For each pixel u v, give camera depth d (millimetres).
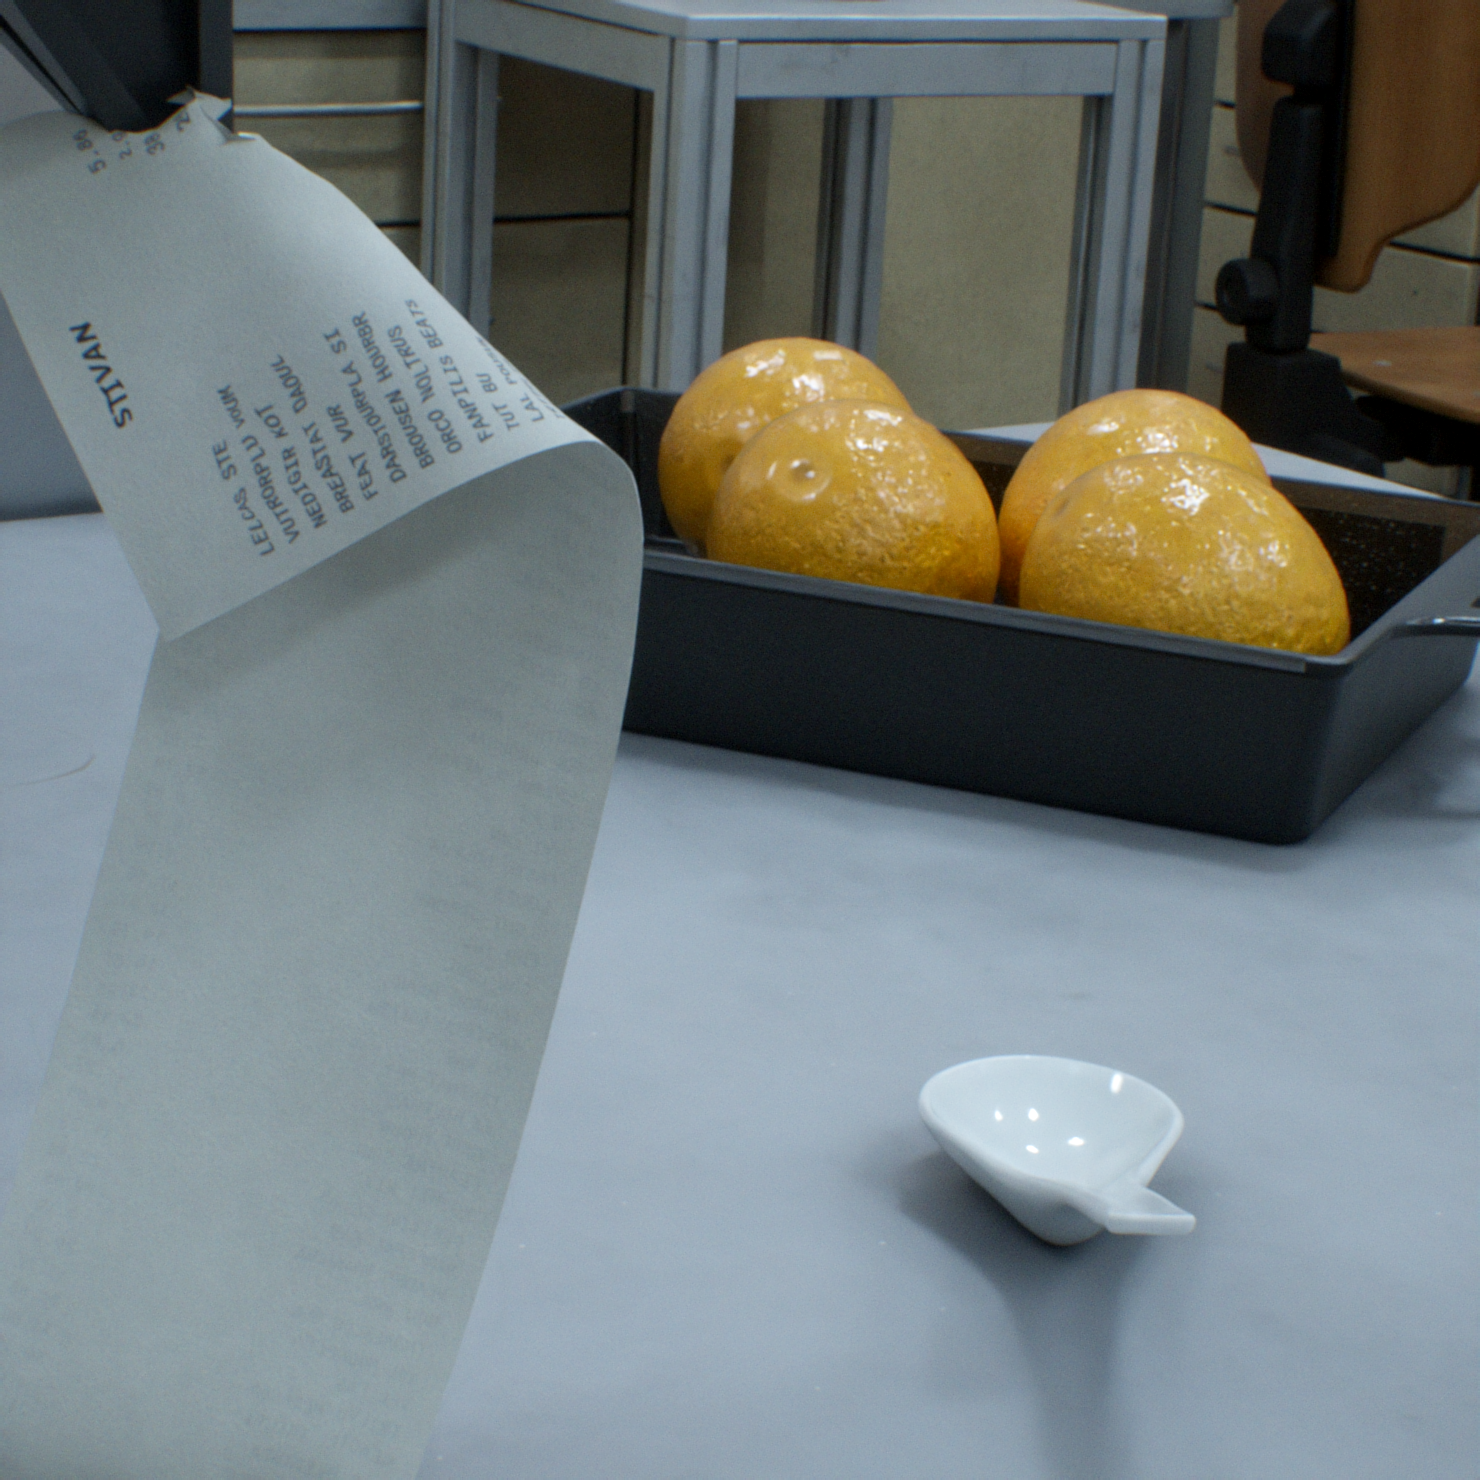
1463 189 3057
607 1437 576
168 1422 515
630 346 2942
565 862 515
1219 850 885
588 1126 697
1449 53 3040
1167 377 4152
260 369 475
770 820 888
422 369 473
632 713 949
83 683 969
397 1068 521
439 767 517
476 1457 567
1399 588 1053
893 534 933
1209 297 4037
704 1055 736
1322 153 3159
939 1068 737
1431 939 830
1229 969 803
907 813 900
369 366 473
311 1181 521
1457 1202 686
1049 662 895
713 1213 661
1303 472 1321
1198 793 892
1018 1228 663
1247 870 872
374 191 2764
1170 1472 575
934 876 854
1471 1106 733
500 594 510
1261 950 817
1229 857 880
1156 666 884
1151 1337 622
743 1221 659
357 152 2746
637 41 2427
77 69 463
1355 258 3164
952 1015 766
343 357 473
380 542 514
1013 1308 630
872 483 933
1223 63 3974
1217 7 3187
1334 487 1057
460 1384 591
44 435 1151
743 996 770
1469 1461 585
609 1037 743
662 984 774
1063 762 904
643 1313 620
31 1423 520
